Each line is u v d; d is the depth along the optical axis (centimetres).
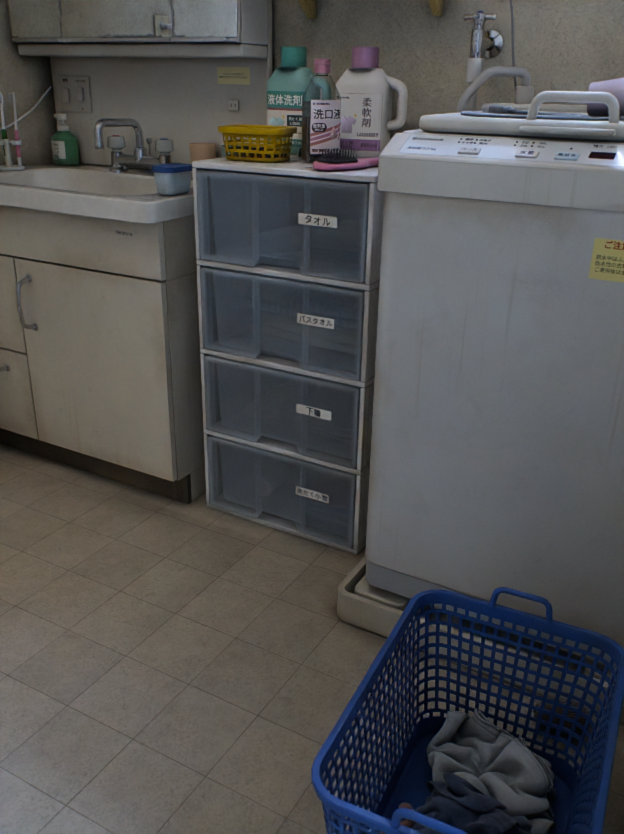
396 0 193.5
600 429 135.8
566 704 133.9
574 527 144.5
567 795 134.4
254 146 193.9
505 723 140.0
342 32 202.9
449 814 113.7
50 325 218.1
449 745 136.0
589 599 148.0
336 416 207.6
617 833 128.3
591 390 134.2
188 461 219.2
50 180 242.9
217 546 203.9
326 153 173.0
